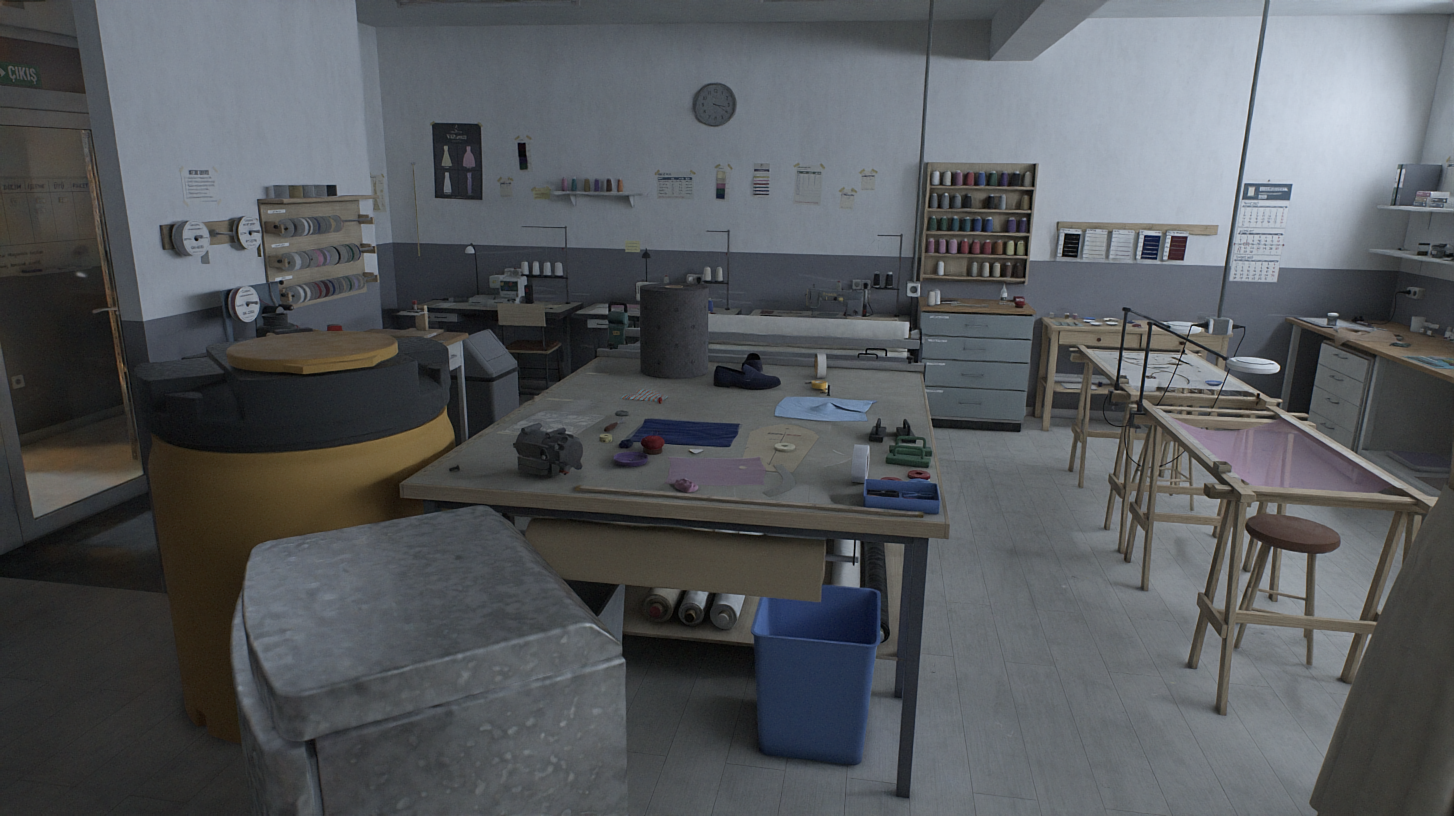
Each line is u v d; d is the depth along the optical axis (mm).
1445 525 2173
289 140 4433
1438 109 6002
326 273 4759
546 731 1720
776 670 2791
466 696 1636
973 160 6646
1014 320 6337
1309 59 6131
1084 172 6540
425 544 2073
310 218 4479
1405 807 2215
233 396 2703
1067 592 4057
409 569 1943
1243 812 2664
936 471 2860
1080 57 6361
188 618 2864
